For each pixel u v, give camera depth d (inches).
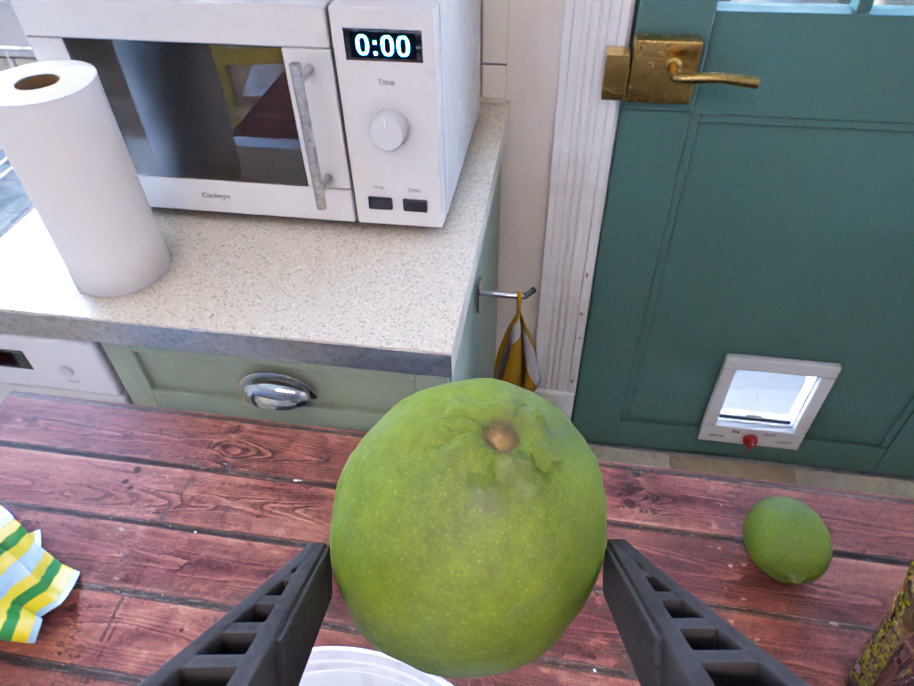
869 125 42.79
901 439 61.44
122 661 20.31
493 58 43.01
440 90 29.12
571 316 56.44
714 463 66.81
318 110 29.90
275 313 29.79
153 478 25.08
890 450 62.66
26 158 26.00
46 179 26.59
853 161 44.80
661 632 4.34
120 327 29.91
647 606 4.68
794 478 65.36
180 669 4.01
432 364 28.38
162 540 23.21
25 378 35.53
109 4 28.09
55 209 27.56
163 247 31.90
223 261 32.65
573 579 5.09
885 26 38.73
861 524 23.11
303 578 5.22
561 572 4.93
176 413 27.36
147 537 23.31
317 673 13.12
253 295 30.73
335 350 28.73
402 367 28.81
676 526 23.19
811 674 19.64
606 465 25.08
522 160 47.91
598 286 54.79
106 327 30.06
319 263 32.38
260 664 4.04
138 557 22.77
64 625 21.15
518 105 45.16
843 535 22.82
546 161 47.67
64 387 35.54
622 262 52.80
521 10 41.01
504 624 4.87
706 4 38.47
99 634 20.92
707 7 38.57
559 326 57.24
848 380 58.07
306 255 32.87
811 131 43.86
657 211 49.21
